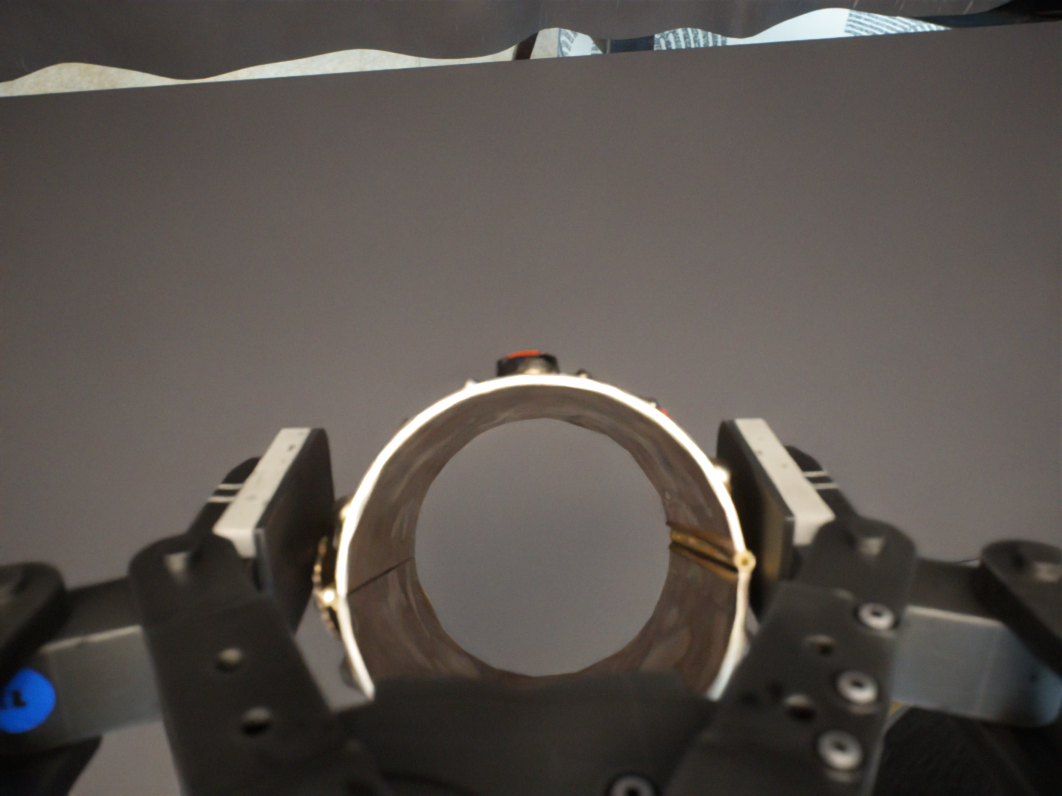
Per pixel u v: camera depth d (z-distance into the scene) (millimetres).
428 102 454
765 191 426
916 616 95
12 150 422
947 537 325
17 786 90
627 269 394
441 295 381
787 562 109
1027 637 87
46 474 326
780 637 75
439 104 453
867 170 437
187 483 326
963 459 345
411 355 363
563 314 378
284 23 449
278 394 349
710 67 480
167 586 92
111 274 381
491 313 377
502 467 335
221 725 65
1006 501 335
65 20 437
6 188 407
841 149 446
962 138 454
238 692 69
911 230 415
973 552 322
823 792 56
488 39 469
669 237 406
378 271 388
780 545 109
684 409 353
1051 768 91
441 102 454
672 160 436
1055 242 414
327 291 380
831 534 101
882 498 334
